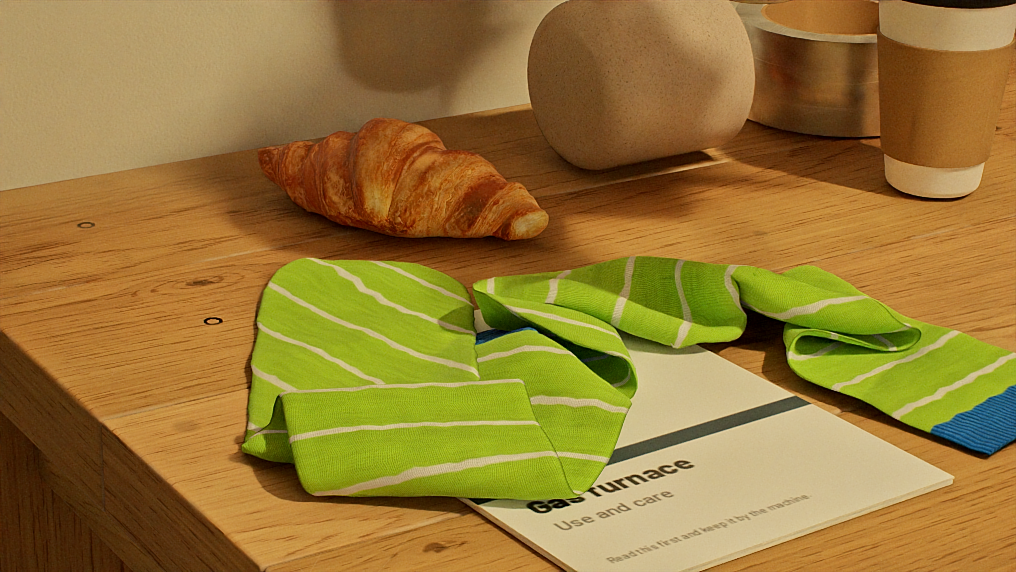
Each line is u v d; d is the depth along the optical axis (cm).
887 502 76.5
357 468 75.4
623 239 99.9
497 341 85.0
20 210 101.4
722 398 83.7
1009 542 74.4
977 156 104.6
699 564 71.9
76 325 89.4
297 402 78.4
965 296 94.6
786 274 93.1
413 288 92.9
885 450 80.0
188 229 99.7
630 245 99.2
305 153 101.0
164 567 78.7
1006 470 79.4
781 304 87.4
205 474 77.6
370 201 97.5
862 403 84.4
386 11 113.2
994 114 104.2
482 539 73.8
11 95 103.8
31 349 87.1
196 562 76.1
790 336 86.6
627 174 108.1
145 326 89.5
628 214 102.9
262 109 111.2
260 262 96.2
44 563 106.9
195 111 109.2
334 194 98.7
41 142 105.4
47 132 105.4
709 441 80.3
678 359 87.0
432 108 116.6
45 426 86.4
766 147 112.4
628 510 75.3
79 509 101.2
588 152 105.8
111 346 87.6
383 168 97.7
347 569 71.7
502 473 74.9
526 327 85.4
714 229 101.3
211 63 108.9
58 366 85.7
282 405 78.3
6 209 101.5
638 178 107.8
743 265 87.8
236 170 107.2
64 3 103.8
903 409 82.9
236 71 109.7
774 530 74.2
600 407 80.1
